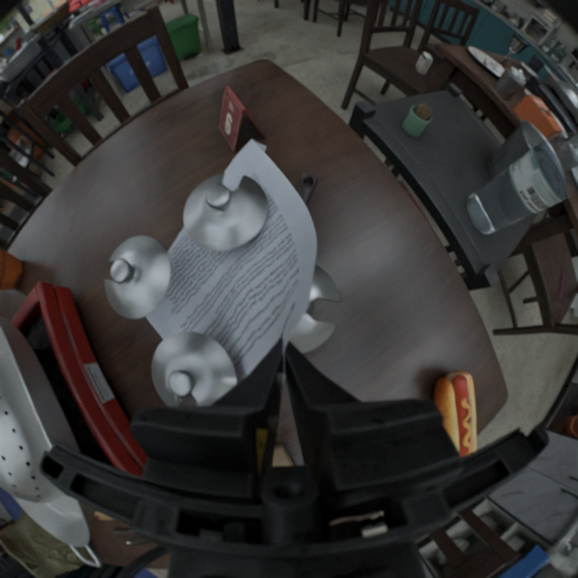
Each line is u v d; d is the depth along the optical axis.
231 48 1.221
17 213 1.015
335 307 0.265
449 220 0.364
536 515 0.341
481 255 0.358
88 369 0.203
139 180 0.279
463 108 0.421
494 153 0.368
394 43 1.389
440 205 0.367
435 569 0.540
